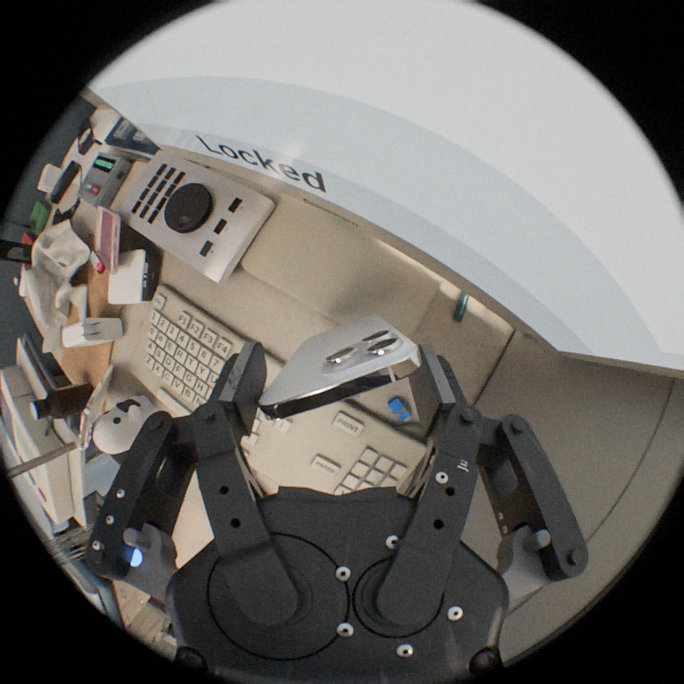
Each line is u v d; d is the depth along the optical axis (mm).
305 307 282
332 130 73
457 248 112
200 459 60
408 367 91
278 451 279
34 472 222
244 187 238
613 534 54
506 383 232
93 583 348
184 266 288
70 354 308
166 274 290
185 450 71
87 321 228
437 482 54
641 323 53
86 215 296
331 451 275
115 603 433
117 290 263
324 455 276
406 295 260
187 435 72
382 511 54
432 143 57
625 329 64
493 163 51
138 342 282
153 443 62
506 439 69
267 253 265
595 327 82
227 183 236
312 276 264
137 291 265
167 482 69
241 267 284
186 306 275
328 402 93
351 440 273
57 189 272
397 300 261
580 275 65
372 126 62
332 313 265
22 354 289
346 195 123
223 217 239
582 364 142
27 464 160
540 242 67
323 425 273
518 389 208
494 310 160
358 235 259
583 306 78
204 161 162
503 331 271
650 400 72
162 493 58
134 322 298
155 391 285
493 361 274
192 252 239
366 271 261
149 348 275
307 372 119
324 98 57
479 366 275
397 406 274
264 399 102
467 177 63
